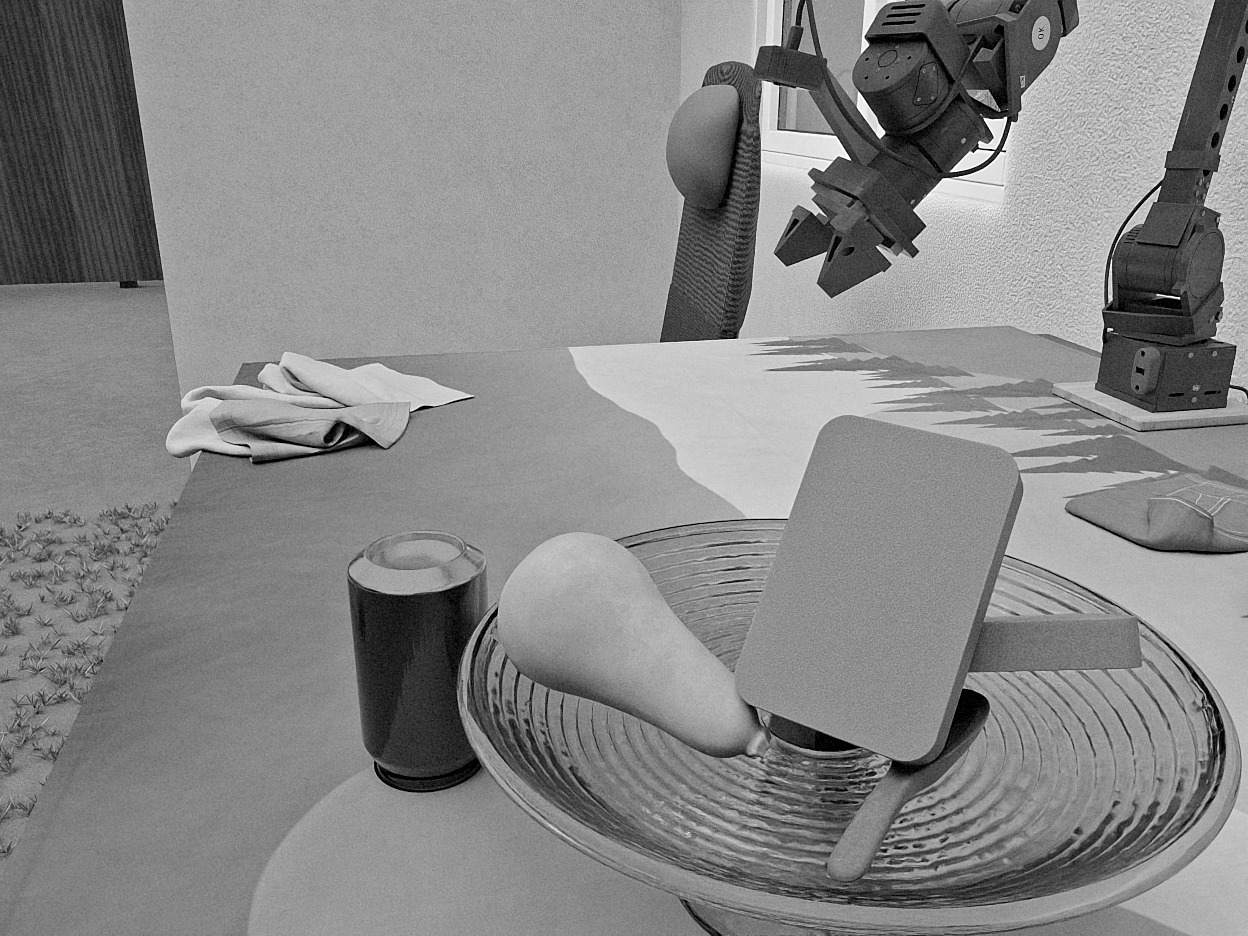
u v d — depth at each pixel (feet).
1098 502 2.825
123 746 1.839
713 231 6.253
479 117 10.692
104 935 1.430
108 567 9.406
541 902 1.487
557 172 11.038
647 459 3.273
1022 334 4.969
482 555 1.697
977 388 4.065
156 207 10.306
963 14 2.678
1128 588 2.431
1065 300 5.053
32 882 1.526
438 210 10.896
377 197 10.724
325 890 1.509
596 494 2.988
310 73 10.223
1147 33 4.407
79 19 20.877
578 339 11.671
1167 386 3.590
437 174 10.780
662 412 3.753
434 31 10.344
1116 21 4.582
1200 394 3.630
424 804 1.689
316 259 10.788
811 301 8.051
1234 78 3.443
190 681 2.040
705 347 4.708
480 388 4.050
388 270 10.980
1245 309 4.008
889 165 2.624
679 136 6.074
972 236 5.802
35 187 21.632
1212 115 3.424
